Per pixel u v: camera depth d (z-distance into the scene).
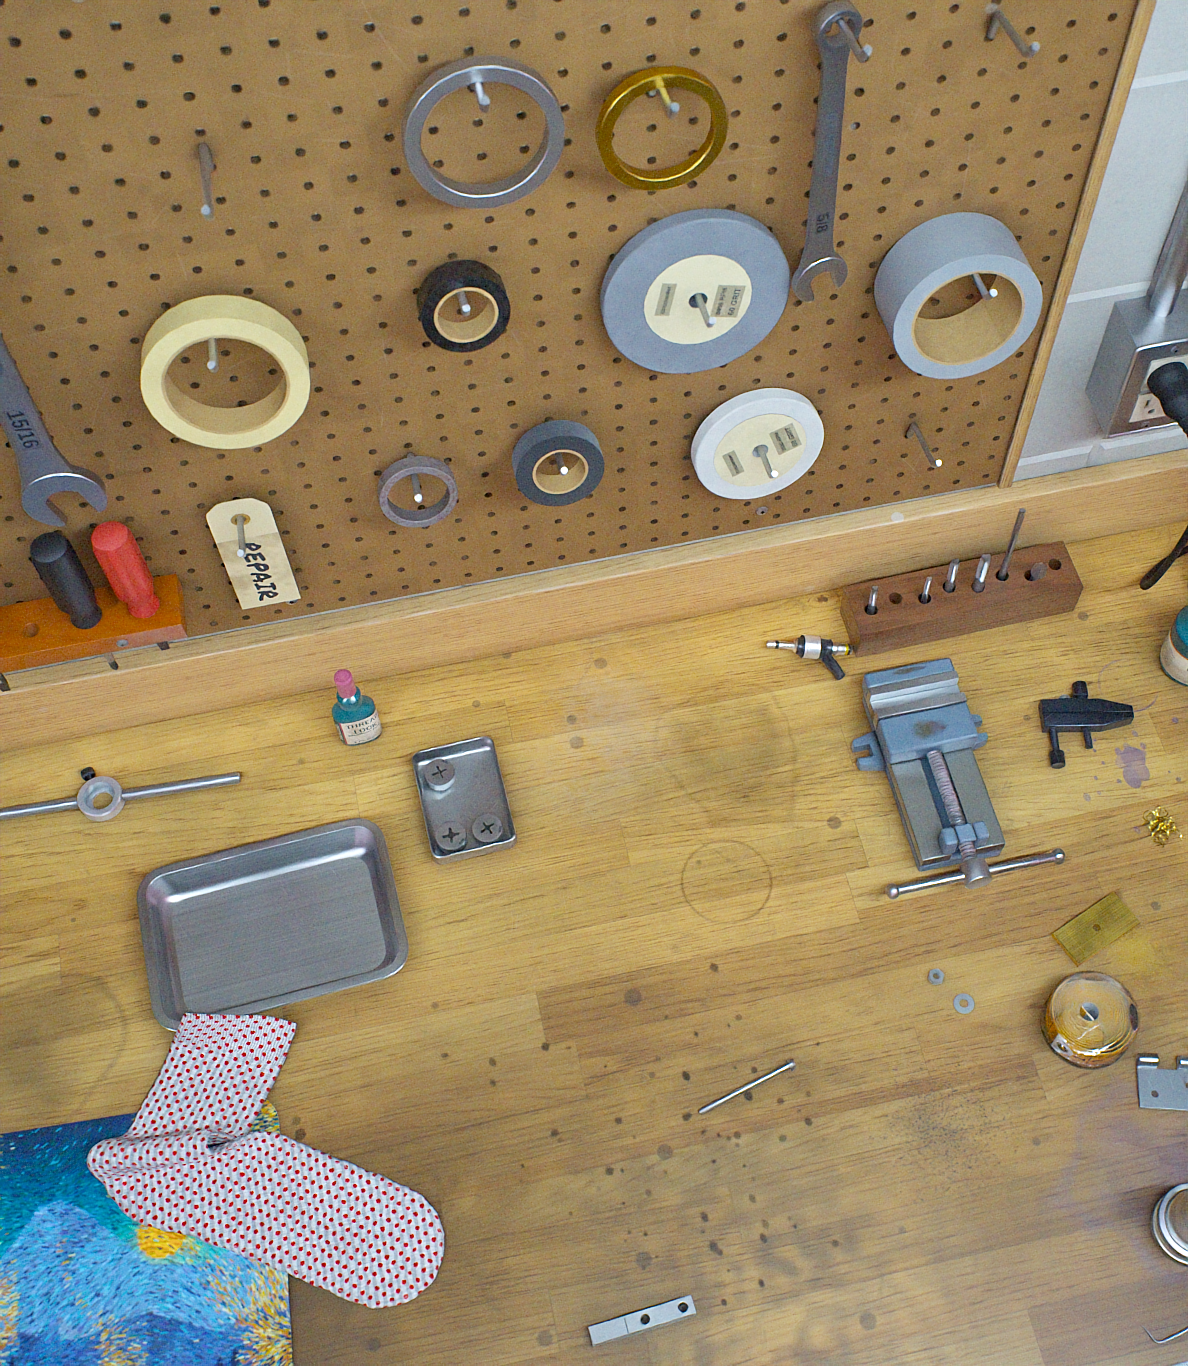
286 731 1.464
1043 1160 1.272
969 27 0.997
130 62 0.926
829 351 1.226
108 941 1.371
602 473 1.224
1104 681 1.474
